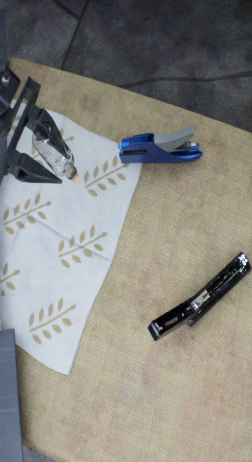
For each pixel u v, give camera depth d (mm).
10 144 761
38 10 2262
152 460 859
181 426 878
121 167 1052
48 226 1010
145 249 992
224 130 1080
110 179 1043
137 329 940
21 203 1028
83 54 2164
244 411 884
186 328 938
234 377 905
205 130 1081
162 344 929
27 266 983
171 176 1044
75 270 979
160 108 1102
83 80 1130
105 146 1069
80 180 1043
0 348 892
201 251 990
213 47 2170
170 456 861
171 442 869
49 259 987
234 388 899
